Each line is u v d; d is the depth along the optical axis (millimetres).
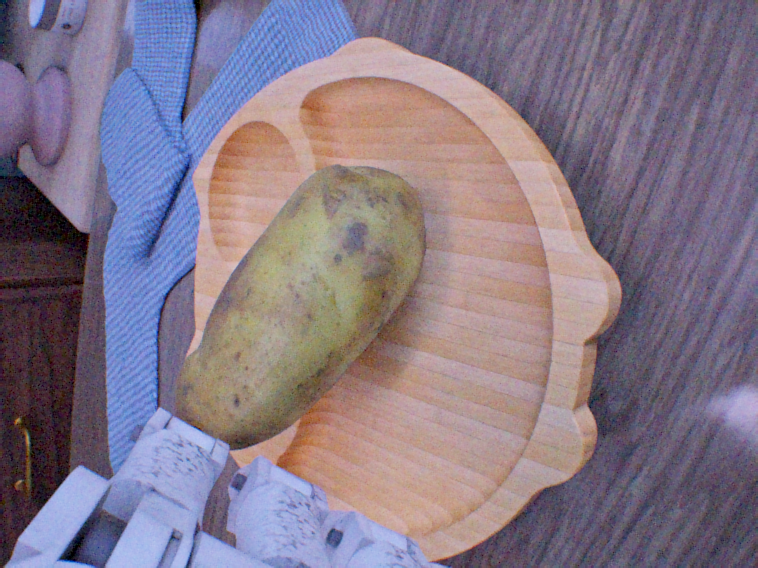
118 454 465
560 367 152
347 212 161
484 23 218
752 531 162
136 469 68
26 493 645
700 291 172
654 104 177
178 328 386
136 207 387
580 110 195
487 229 180
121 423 455
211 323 168
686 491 177
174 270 378
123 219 411
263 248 167
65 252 693
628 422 190
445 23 230
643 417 186
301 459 245
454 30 227
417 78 178
